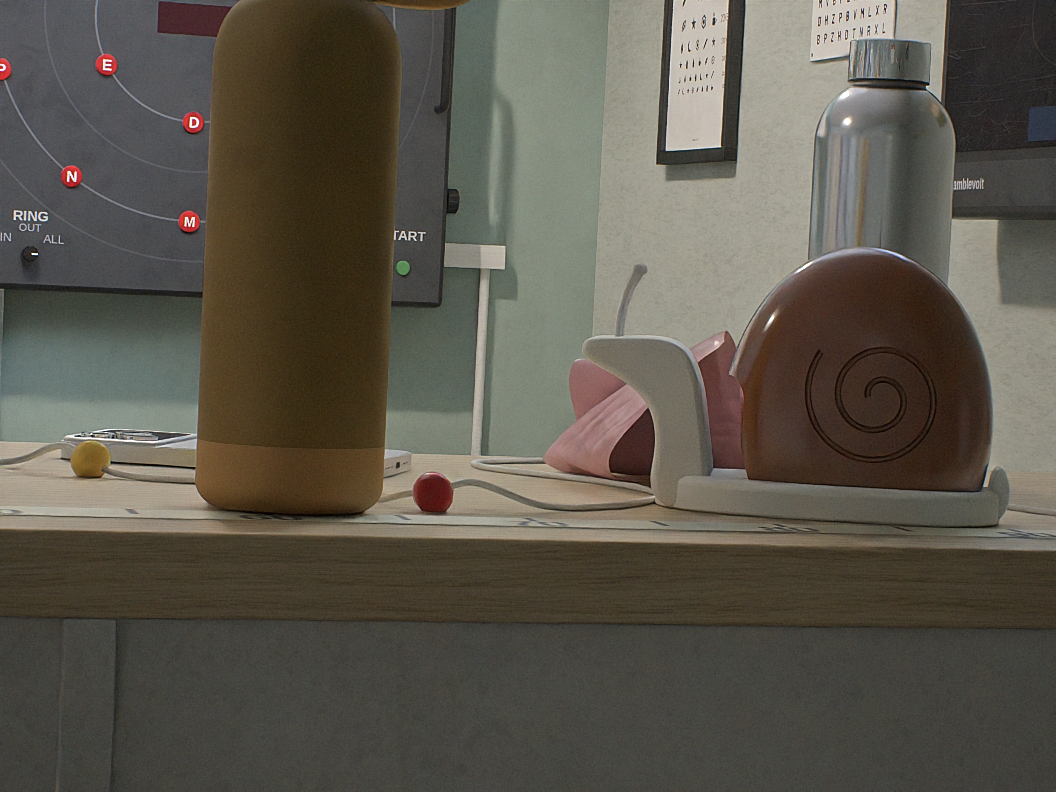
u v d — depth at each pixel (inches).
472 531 37.65
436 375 179.32
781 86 149.47
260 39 37.93
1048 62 111.55
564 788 37.62
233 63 38.19
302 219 37.89
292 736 36.51
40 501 38.79
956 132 120.00
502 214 179.89
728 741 38.25
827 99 142.86
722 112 157.24
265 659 36.34
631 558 37.43
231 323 38.21
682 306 164.35
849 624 38.41
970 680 39.23
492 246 178.61
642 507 42.74
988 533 41.13
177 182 170.05
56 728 35.62
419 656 36.93
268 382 37.99
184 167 170.11
